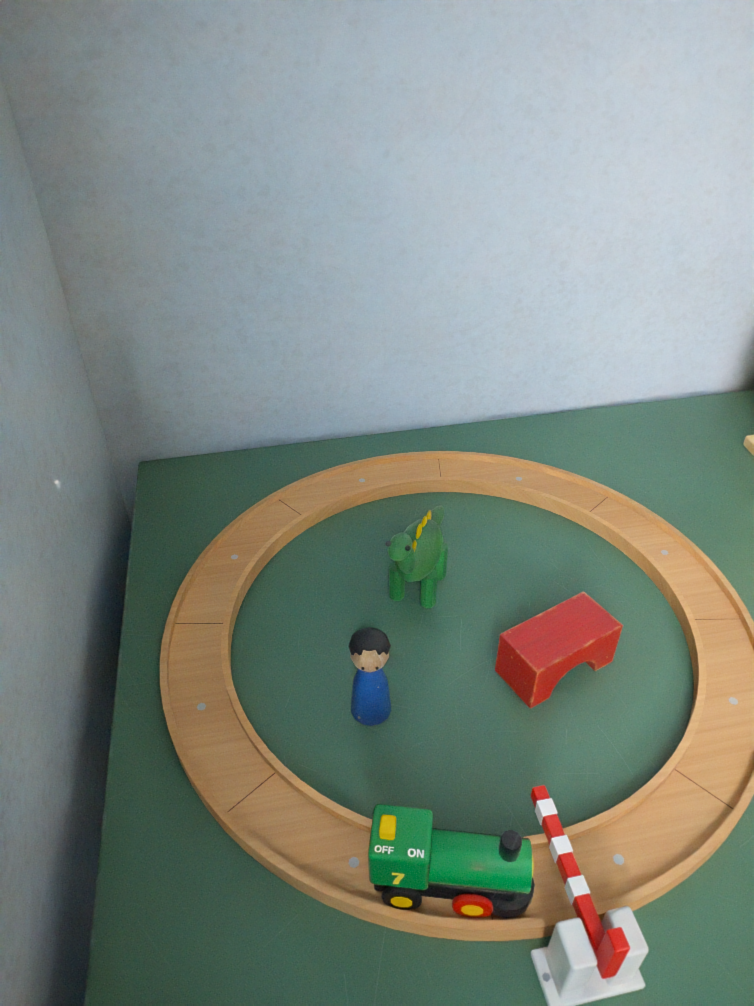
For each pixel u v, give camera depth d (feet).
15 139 1.837
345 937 1.285
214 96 1.906
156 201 2.036
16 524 1.491
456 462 2.385
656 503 2.246
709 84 2.132
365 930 1.294
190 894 1.345
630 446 2.494
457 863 1.214
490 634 1.837
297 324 2.345
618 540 2.072
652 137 2.196
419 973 1.238
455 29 1.919
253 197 2.080
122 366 2.315
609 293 2.498
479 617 1.883
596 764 1.547
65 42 1.771
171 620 1.822
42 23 1.739
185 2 1.769
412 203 2.179
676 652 1.784
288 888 1.353
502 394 2.668
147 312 2.224
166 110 1.904
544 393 2.702
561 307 2.495
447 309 2.416
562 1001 1.188
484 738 1.601
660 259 2.455
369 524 2.182
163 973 1.242
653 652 1.785
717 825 1.410
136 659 1.786
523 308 2.469
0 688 1.297
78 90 1.838
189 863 1.391
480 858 1.215
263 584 1.987
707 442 2.508
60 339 2.035
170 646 1.783
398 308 2.379
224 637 1.777
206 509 2.247
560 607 1.729
